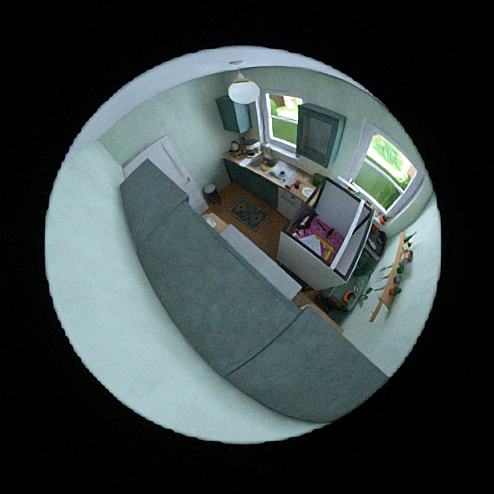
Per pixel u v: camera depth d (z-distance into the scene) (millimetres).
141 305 324
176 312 407
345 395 179
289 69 610
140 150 1443
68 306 80
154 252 505
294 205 2155
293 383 267
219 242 472
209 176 2867
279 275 802
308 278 1438
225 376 324
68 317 64
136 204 652
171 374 198
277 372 294
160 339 279
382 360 353
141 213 609
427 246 428
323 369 267
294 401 231
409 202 823
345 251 1412
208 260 455
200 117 1699
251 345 341
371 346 603
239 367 320
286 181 2102
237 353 337
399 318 493
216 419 125
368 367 209
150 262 492
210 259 455
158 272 470
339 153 1345
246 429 109
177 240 504
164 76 203
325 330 318
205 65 277
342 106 725
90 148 441
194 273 447
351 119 794
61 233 125
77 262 167
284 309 366
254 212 3022
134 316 263
